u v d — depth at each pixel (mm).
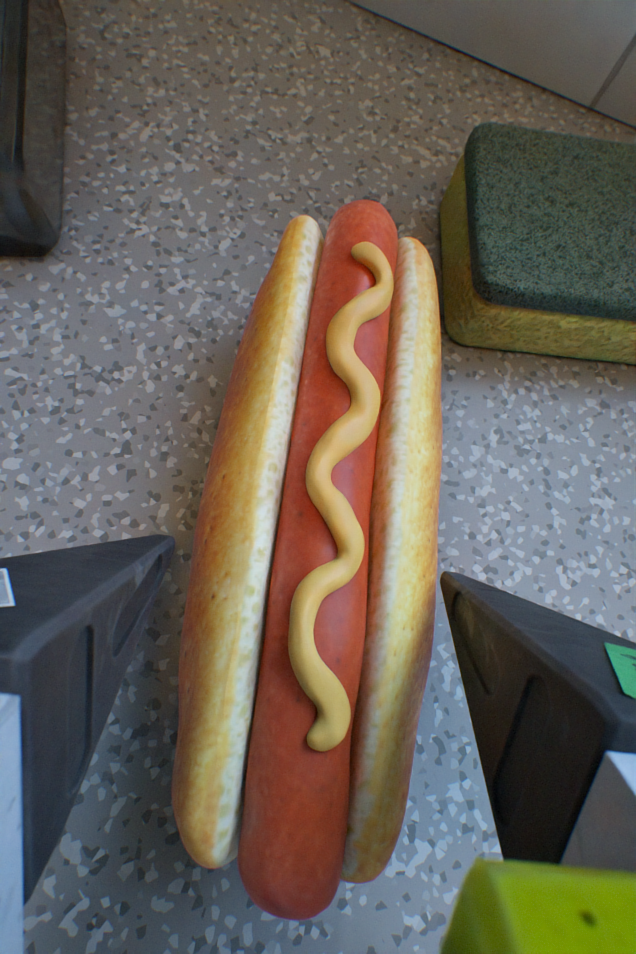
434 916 122
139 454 143
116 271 159
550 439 163
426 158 190
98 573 72
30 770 51
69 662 57
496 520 152
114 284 157
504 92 206
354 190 181
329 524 95
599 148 158
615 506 159
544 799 61
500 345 165
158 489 141
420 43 208
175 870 117
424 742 132
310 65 195
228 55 191
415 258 122
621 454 165
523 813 65
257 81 189
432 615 109
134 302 156
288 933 117
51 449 140
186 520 140
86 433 143
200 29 193
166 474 143
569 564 152
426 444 111
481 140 152
